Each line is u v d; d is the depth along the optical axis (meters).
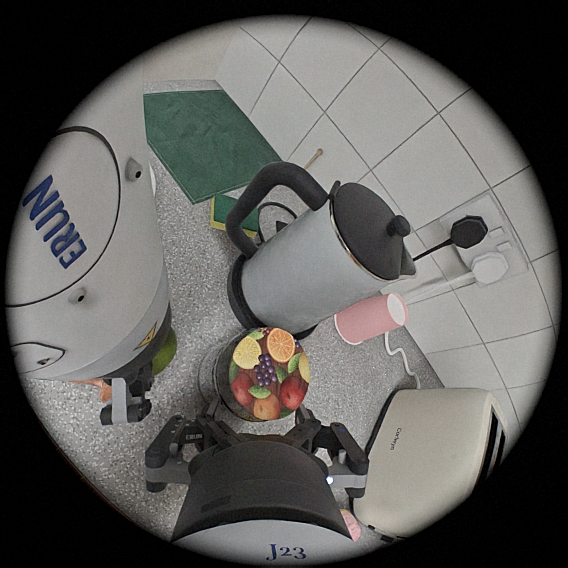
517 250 0.336
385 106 0.379
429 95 0.330
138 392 0.194
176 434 0.153
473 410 0.326
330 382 0.420
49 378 0.064
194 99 0.482
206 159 0.442
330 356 0.440
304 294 0.278
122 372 0.123
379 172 0.448
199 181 0.417
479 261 0.366
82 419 0.229
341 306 0.288
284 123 0.508
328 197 0.231
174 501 0.245
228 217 0.311
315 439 0.186
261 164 0.519
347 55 0.363
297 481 0.088
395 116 0.379
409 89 0.342
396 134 0.394
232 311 0.369
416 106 0.351
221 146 0.474
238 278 0.370
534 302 0.380
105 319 0.054
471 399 0.345
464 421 0.321
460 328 0.504
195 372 0.312
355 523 0.295
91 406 0.238
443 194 0.399
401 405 0.434
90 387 0.244
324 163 0.505
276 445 0.112
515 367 0.458
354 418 0.421
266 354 0.228
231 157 0.478
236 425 0.315
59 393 0.225
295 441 0.147
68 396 0.229
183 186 0.396
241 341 0.219
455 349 0.537
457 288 0.470
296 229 0.270
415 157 0.396
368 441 0.420
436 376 0.607
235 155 0.486
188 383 0.303
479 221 0.339
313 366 0.413
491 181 0.341
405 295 0.551
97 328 0.053
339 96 0.413
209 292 0.360
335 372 0.434
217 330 0.347
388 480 0.327
